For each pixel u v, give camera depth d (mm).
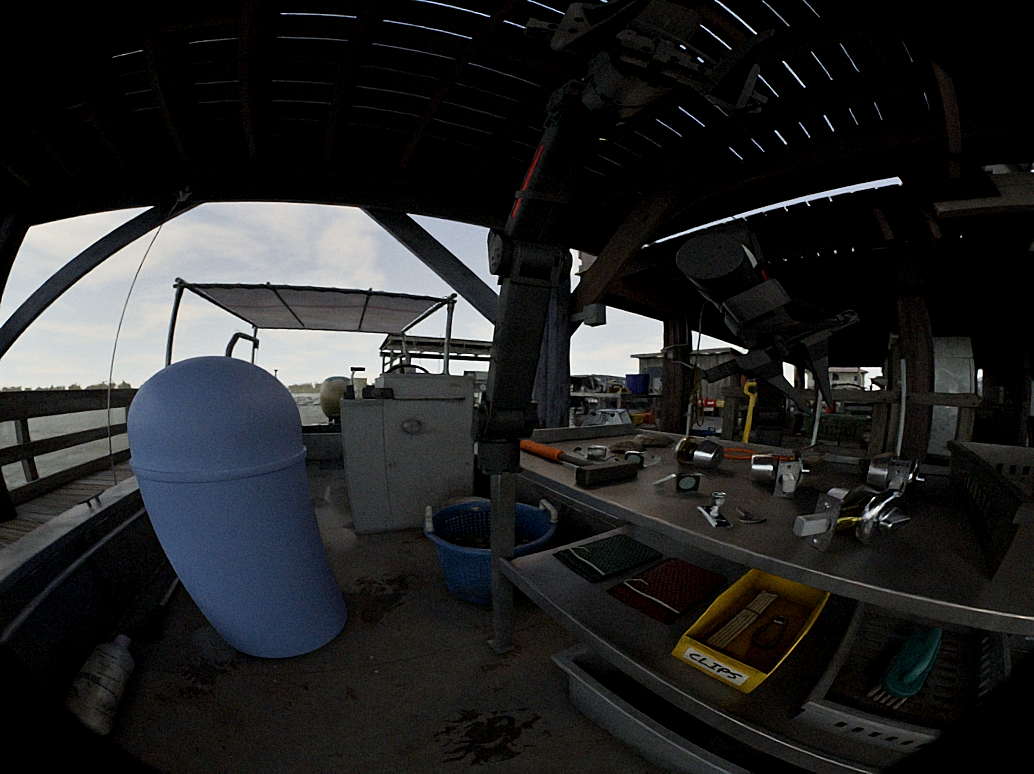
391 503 1441
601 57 100
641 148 1105
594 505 336
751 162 970
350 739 208
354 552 1158
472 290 1830
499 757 212
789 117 477
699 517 257
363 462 1370
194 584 381
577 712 363
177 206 841
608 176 1428
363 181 1347
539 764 190
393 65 470
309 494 708
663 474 421
